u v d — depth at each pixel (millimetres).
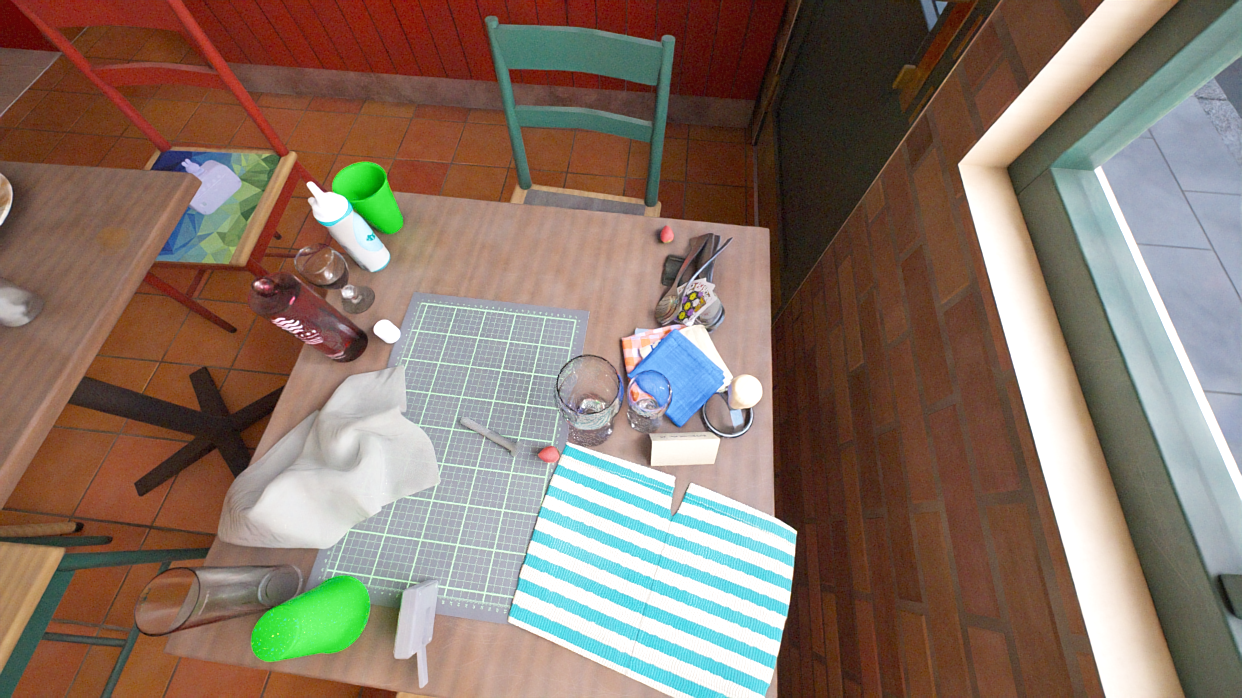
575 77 1820
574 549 580
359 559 576
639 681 525
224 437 1343
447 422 651
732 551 579
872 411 751
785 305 1265
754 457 632
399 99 2018
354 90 2000
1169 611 370
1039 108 514
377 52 1815
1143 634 374
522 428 647
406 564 574
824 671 826
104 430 1409
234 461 1327
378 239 737
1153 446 392
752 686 520
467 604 555
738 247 782
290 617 459
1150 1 412
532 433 644
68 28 2200
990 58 554
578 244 786
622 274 760
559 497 605
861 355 803
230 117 1993
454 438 641
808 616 918
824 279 1002
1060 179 516
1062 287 493
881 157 826
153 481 1315
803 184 1282
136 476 1350
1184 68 414
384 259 754
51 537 1138
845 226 923
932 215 638
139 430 1408
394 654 487
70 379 695
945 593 541
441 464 626
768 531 589
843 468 828
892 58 821
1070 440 442
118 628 1189
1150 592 384
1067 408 455
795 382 1127
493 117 1990
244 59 1908
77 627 1188
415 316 724
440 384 675
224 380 1479
